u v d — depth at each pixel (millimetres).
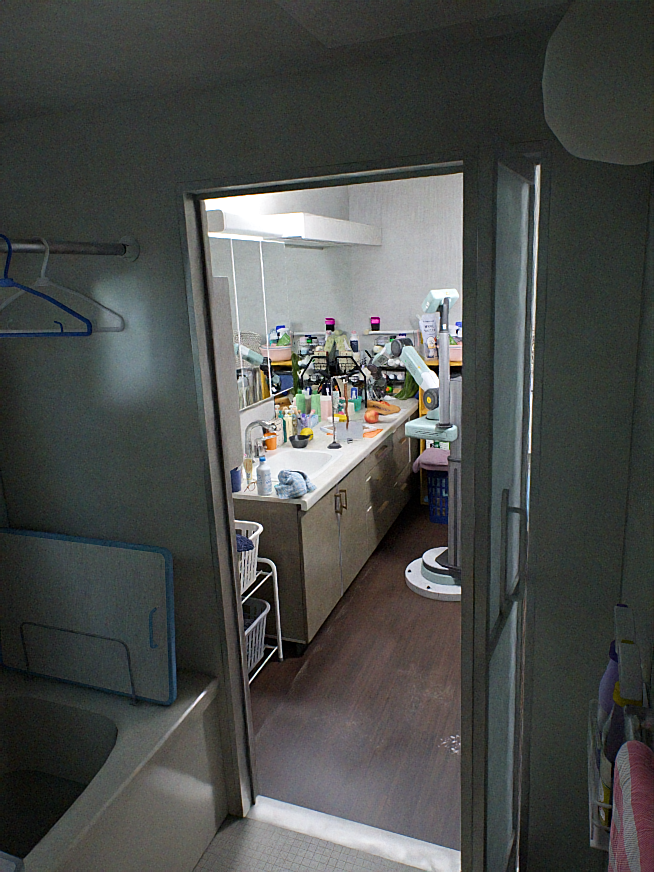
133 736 1702
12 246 1312
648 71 473
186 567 1876
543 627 1523
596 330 1321
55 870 1335
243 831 1996
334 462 3222
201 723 1880
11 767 1930
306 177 1461
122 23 1109
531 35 1235
